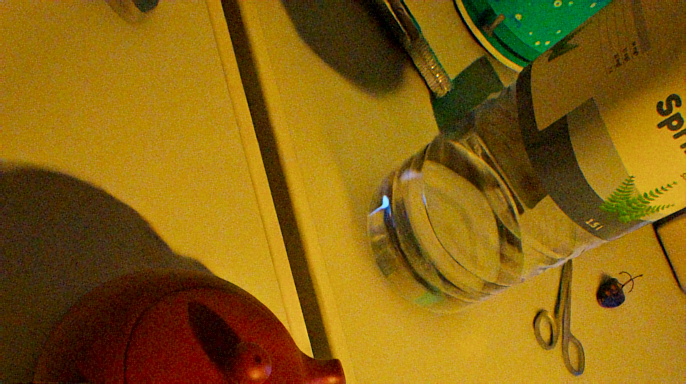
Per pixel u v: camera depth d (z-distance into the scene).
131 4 0.278
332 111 0.363
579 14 0.474
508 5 0.472
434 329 0.368
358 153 0.368
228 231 0.290
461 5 0.491
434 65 0.424
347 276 0.333
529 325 0.438
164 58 0.294
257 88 0.333
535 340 0.437
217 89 0.310
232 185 0.299
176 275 0.204
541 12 0.470
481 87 0.489
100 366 0.179
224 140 0.304
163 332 0.185
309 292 0.319
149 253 0.260
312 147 0.343
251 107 0.339
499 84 0.511
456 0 0.492
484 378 0.387
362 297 0.336
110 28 0.279
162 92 0.288
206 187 0.289
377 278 0.348
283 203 0.327
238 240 0.292
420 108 0.424
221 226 0.288
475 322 0.397
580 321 0.488
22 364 0.216
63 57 0.260
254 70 0.334
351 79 0.383
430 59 0.423
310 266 0.318
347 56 0.387
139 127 0.274
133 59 0.282
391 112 0.401
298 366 0.218
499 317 0.416
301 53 0.359
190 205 0.280
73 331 0.185
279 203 0.329
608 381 0.490
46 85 0.251
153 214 0.267
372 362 0.327
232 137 0.308
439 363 0.362
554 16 0.472
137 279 0.199
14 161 0.234
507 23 0.481
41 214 0.235
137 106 0.277
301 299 0.324
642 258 0.605
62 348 0.184
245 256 0.292
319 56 0.369
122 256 0.252
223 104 0.310
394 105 0.405
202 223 0.282
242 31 0.338
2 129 0.235
